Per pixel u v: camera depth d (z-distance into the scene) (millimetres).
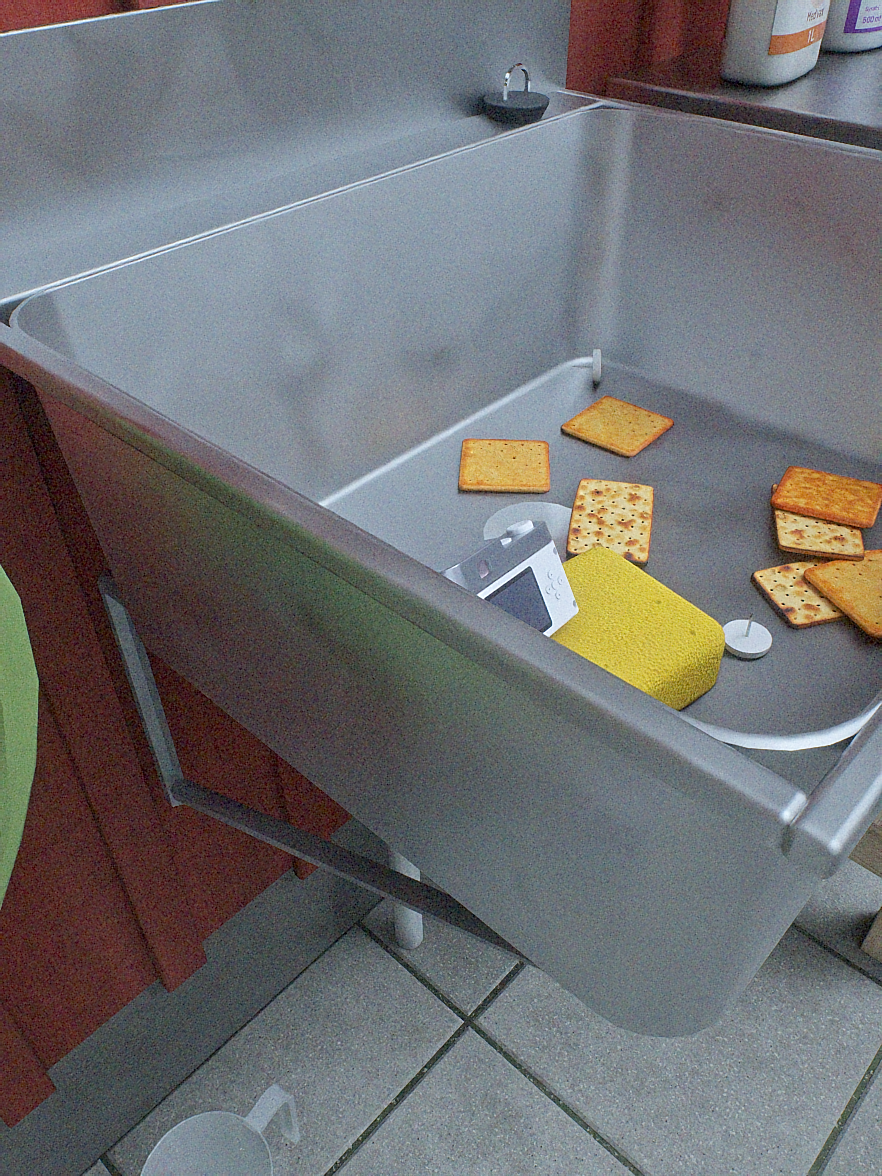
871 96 730
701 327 747
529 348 771
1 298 454
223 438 579
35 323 461
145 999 913
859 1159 966
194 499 388
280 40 552
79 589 625
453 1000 1098
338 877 1090
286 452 621
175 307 520
